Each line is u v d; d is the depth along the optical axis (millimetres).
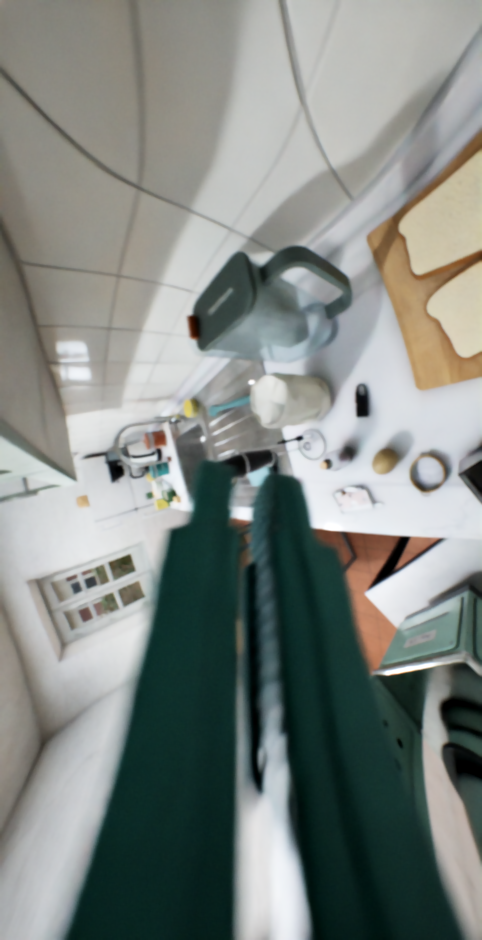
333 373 418
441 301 231
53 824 1138
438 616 317
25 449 219
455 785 219
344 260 340
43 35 129
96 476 1688
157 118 153
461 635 242
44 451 321
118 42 132
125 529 2369
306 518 53
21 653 1501
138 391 816
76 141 154
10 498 325
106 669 1886
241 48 141
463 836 770
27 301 272
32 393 290
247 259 227
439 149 208
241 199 237
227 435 772
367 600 1373
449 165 197
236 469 334
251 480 656
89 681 1756
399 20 154
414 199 222
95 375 604
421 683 254
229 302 265
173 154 173
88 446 1422
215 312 293
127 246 265
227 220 268
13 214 182
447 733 233
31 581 1773
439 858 747
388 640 1265
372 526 412
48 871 1040
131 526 2415
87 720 1562
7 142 151
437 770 867
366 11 147
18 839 1151
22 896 1026
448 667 224
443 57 172
